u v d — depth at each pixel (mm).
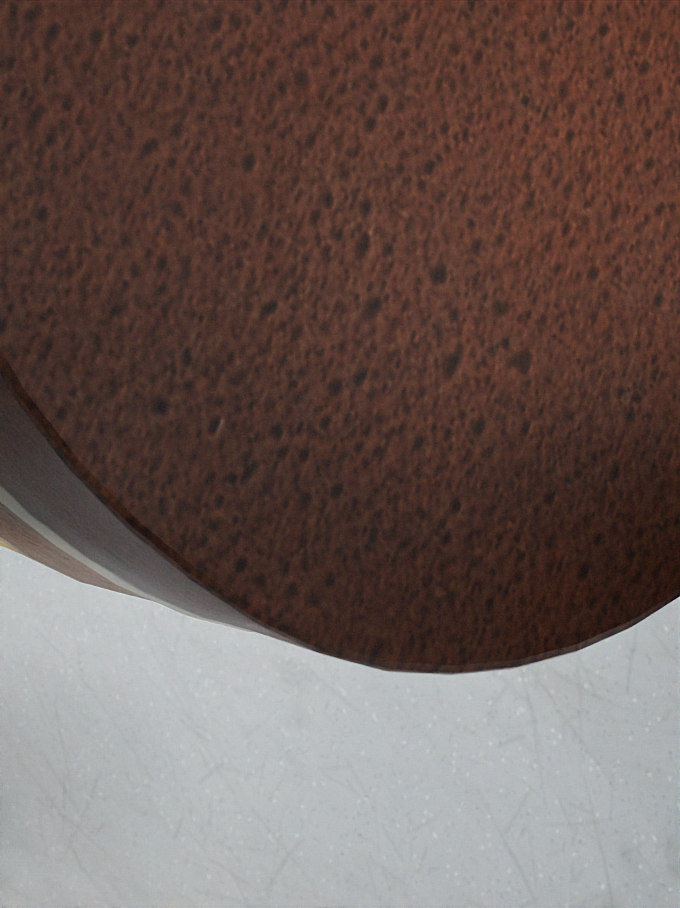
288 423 112
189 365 109
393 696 1669
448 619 118
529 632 122
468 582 119
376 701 1683
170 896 1922
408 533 117
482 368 119
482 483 119
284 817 1790
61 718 1969
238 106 110
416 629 117
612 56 123
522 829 1609
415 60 116
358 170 114
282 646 1742
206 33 109
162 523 109
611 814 1546
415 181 116
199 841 1874
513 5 119
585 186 122
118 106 106
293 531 113
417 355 117
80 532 119
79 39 105
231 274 110
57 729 1978
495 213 119
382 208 115
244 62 110
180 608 131
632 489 125
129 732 1905
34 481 116
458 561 119
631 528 125
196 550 110
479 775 1627
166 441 108
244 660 1778
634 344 125
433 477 117
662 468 126
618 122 124
